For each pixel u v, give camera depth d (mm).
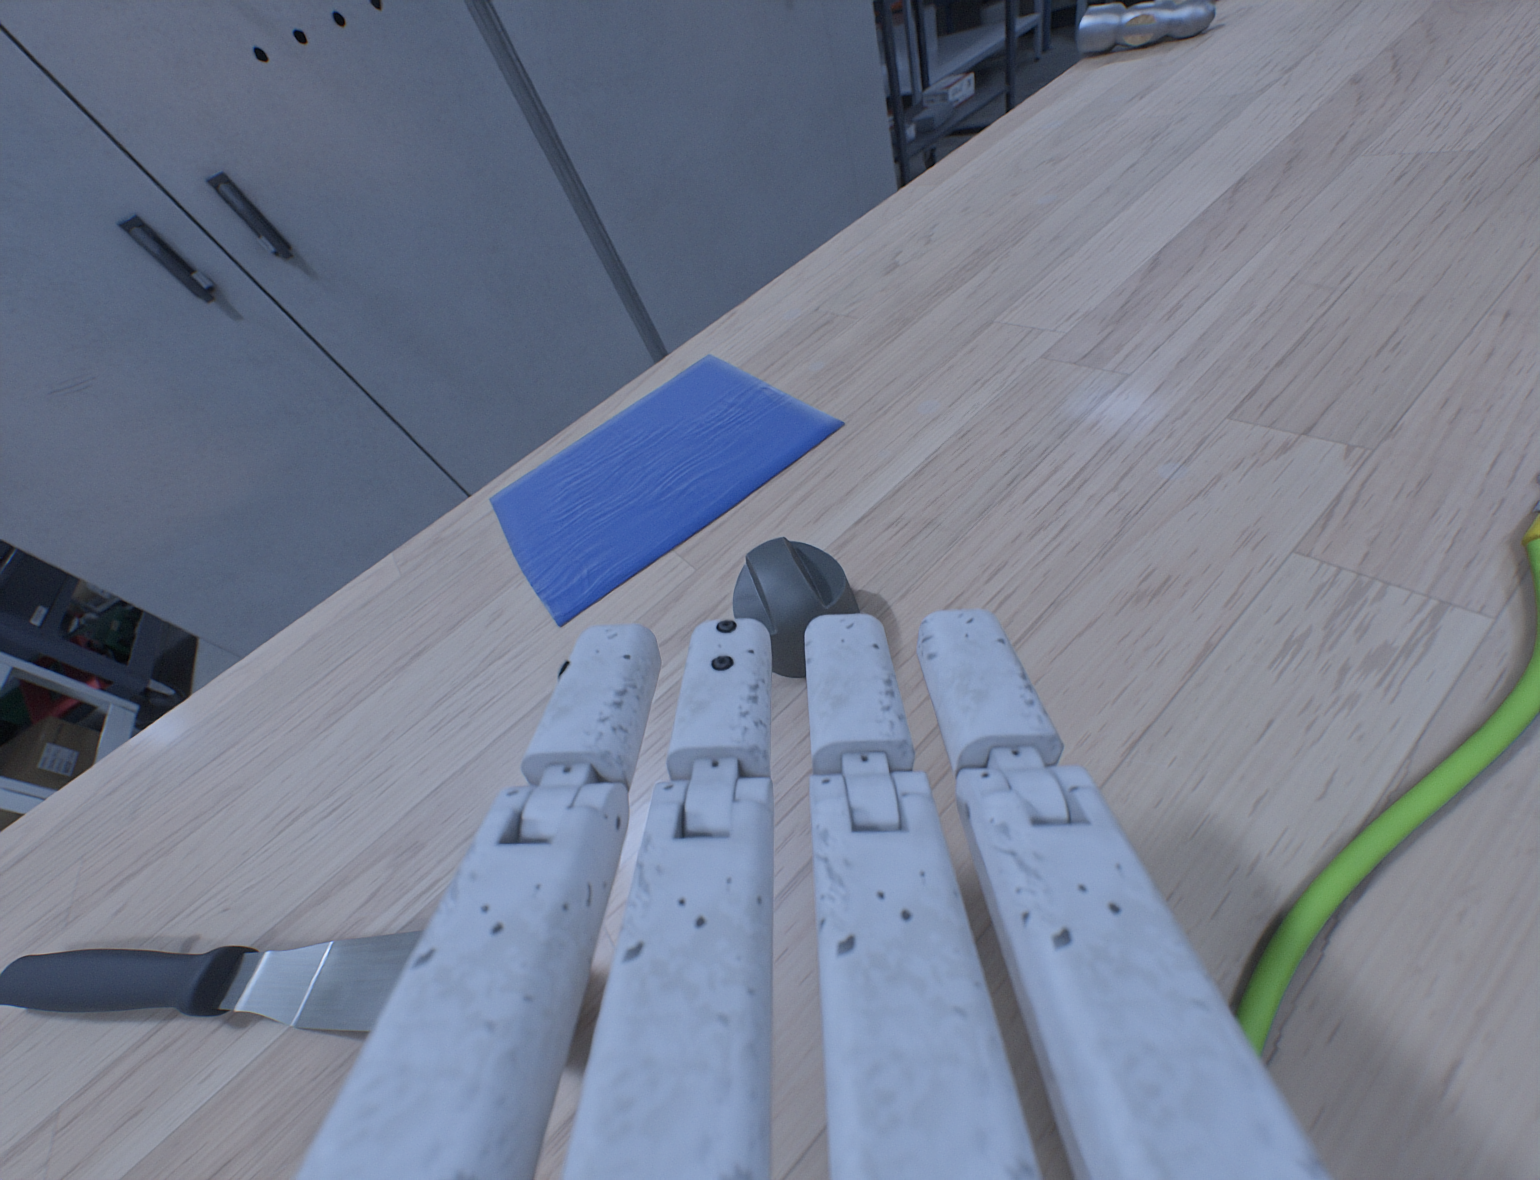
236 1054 162
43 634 1705
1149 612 156
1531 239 195
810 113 1769
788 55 1649
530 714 209
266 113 1102
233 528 1368
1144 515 176
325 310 1287
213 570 1381
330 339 1316
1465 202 218
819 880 57
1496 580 133
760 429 277
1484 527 142
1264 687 135
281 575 1473
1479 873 104
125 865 230
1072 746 141
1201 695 139
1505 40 281
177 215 1093
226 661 2131
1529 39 275
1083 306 256
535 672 222
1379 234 222
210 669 2133
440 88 1235
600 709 78
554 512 292
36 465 1130
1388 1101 92
